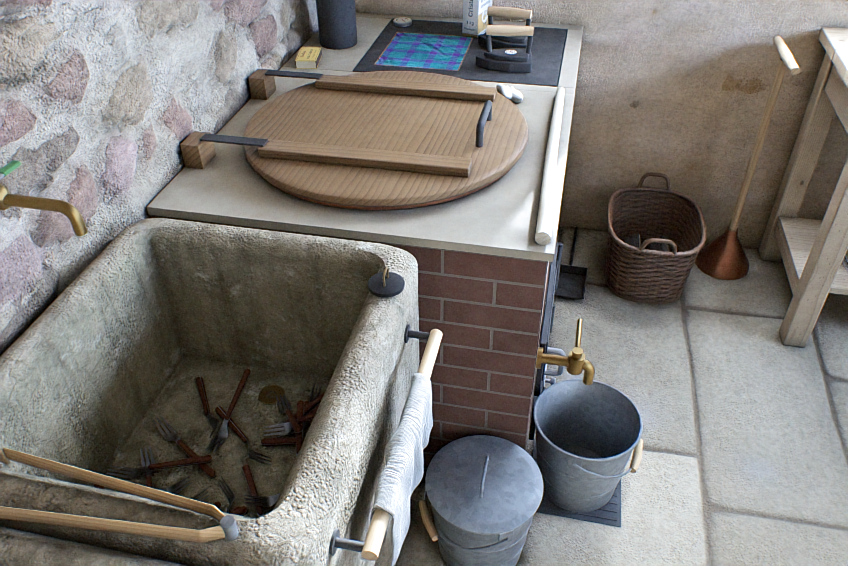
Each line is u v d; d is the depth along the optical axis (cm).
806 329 228.3
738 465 197.3
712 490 191.1
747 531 181.3
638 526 182.9
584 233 286.1
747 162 260.5
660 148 264.3
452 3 246.8
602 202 282.8
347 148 161.4
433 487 162.1
